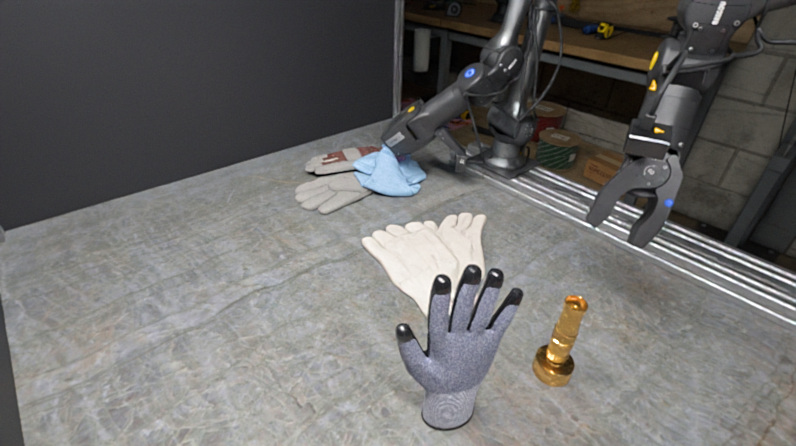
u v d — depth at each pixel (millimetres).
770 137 1944
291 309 681
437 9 2409
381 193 993
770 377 600
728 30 496
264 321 658
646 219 554
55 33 750
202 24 900
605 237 859
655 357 623
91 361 589
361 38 1182
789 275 728
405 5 2533
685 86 547
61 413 525
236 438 506
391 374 586
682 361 619
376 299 705
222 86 985
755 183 2049
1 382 512
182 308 676
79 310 666
